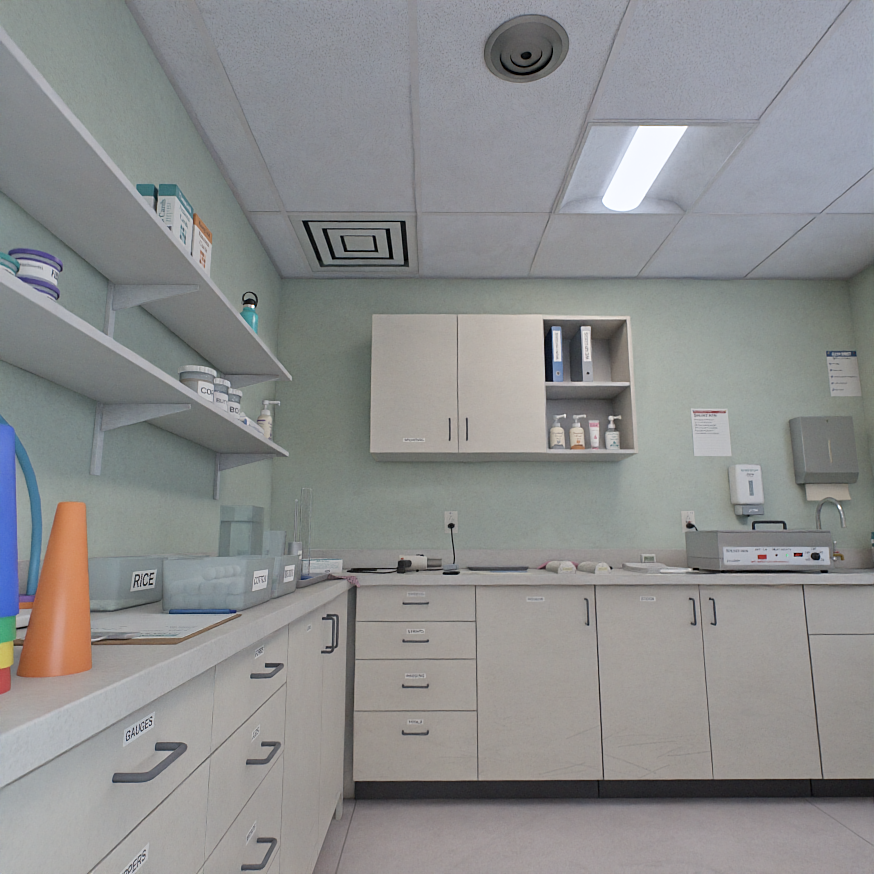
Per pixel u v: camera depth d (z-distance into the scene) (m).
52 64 1.339
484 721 2.436
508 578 2.500
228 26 1.743
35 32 1.281
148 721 0.719
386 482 3.201
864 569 2.989
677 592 2.529
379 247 3.062
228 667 1.006
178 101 2.010
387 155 2.325
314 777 1.757
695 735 2.433
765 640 2.498
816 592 2.533
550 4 1.672
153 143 1.828
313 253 3.108
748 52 1.837
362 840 2.123
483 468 3.218
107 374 1.257
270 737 1.271
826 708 2.455
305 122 2.142
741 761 2.418
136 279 1.546
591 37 1.781
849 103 2.051
